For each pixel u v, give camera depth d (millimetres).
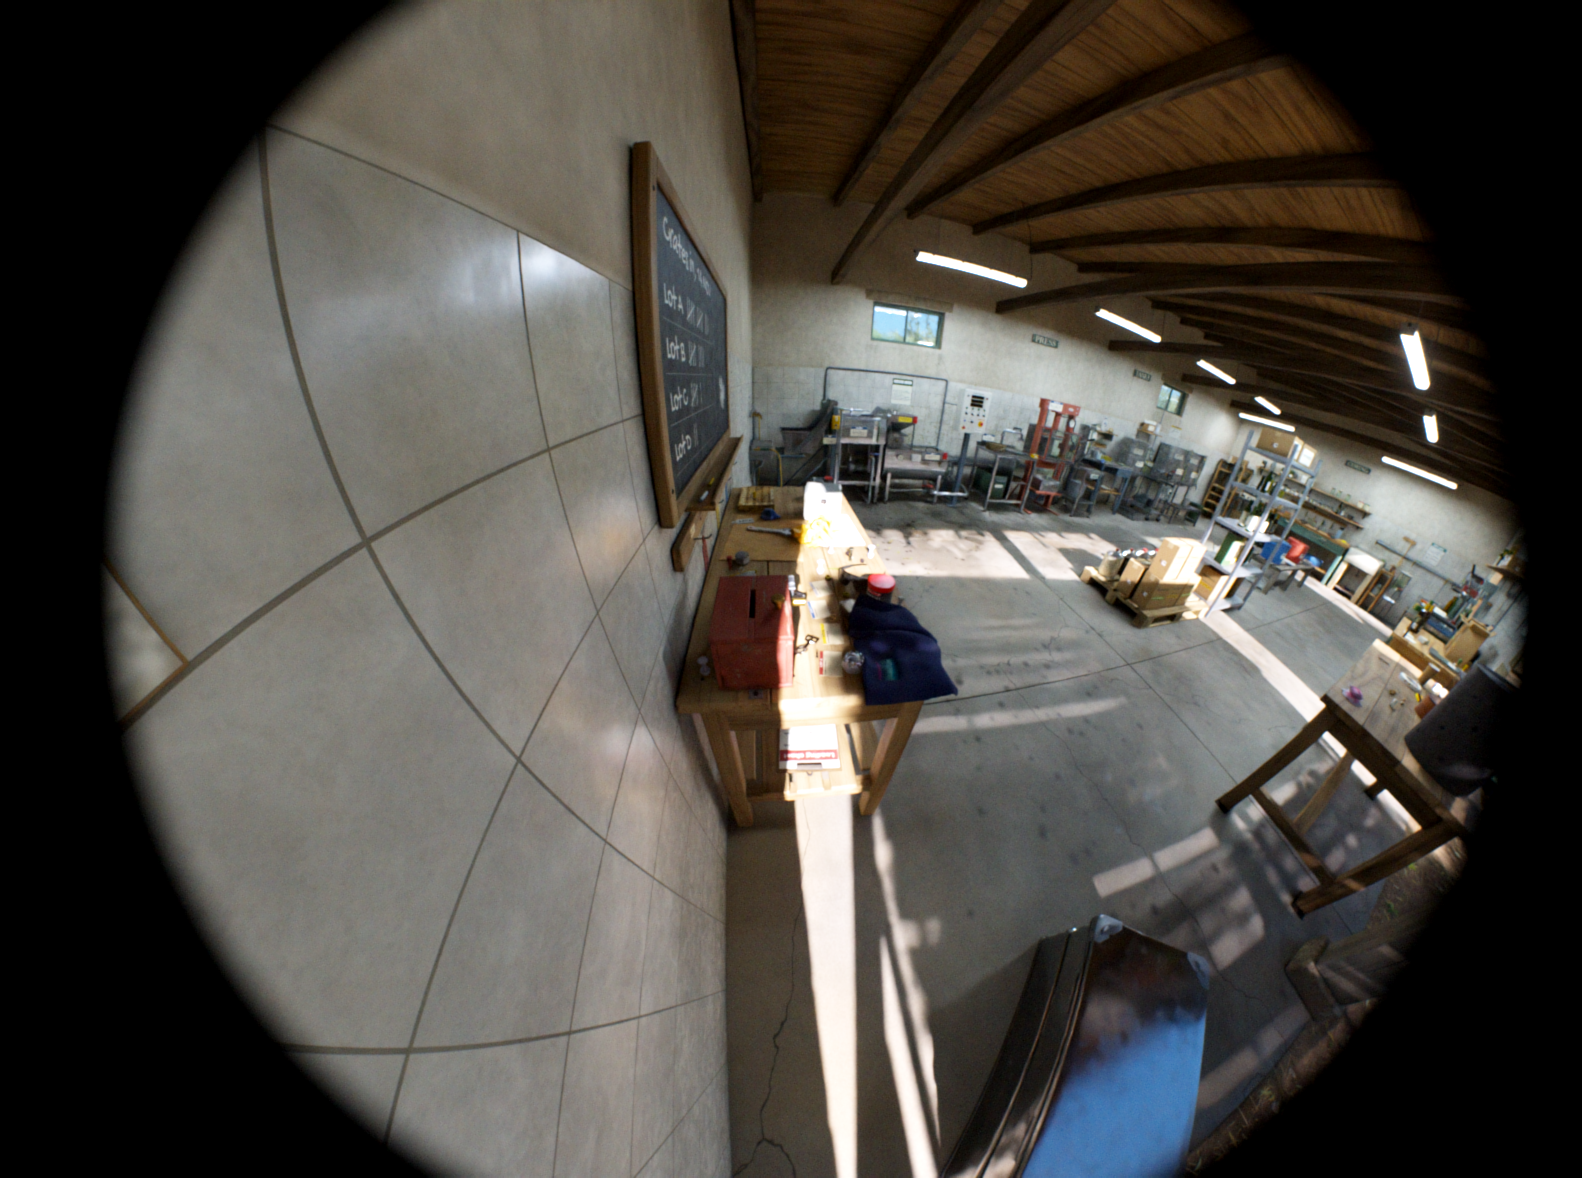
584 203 245
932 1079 462
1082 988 456
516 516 236
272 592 61
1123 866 910
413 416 129
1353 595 2713
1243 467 4700
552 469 285
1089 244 2409
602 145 238
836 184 2541
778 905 915
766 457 3640
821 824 1175
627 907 325
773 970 738
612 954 259
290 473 66
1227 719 1420
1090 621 2332
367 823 85
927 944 801
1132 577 2347
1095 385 4335
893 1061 515
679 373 649
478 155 108
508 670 219
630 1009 247
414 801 116
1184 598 2266
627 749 425
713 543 1276
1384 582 2313
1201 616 2372
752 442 3847
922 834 1136
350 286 72
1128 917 747
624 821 376
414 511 138
